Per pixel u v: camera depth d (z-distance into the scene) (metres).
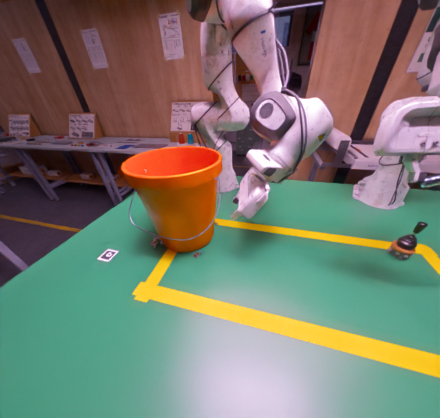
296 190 0.870
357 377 0.298
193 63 1.628
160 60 1.681
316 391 0.285
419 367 0.306
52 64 1.966
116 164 2.565
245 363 0.318
